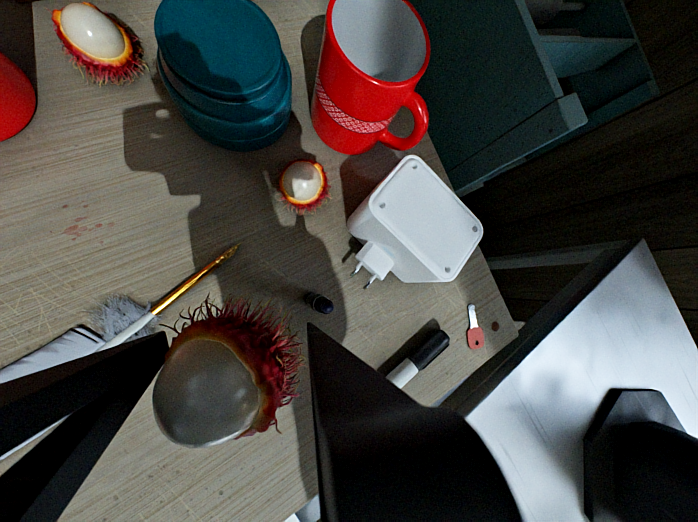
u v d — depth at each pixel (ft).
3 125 0.563
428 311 0.873
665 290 1.230
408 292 0.857
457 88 0.904
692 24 1.480
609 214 2.210
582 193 2.319
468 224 0.680
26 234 0.586
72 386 0.193
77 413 0.216
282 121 0.711
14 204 0.584
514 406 0.906
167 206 0.674
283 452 0.700
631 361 1.110
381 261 0.746
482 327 0.932
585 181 2.259
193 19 0.545
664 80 1.650
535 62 0.679
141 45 0.691
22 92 0.576
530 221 2.843
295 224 0.768
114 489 0.589
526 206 2.828
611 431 0.994
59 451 0.193
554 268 2.851
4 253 0.572
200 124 0.630
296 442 0.712
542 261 1.648
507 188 2.930
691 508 0.798
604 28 1.489
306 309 0.754
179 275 0.667
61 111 0.626
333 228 0.801
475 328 0.914
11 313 0.566
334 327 0.773
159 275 0.654
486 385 0.918
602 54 1.316
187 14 0.542
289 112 0.729
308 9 0.846
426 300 0.875
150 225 0.658
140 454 0.609
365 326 0.802
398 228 0.617
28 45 0.619
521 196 2.828
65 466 0.188
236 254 0.712
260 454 0.683
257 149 0.744
